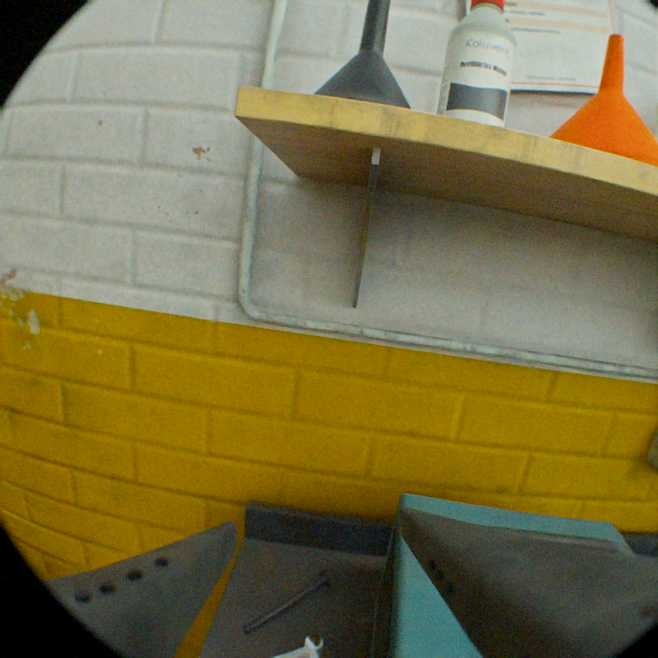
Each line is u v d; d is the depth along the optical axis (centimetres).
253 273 49.7
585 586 5.3
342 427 54.4
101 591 5.9
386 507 57.3
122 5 41.9
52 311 50.5
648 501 58.1
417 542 11.7
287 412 53.9
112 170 46.6
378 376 52.8
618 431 55.1
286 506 57.2
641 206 29.3
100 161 46.4
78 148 45.9
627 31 43.1
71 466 55.9
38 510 58.1
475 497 57.1
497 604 6.1
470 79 32.9
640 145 28.9
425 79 44.9
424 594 28.9
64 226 48.0
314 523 54.4
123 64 43.7
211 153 46.5
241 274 47.2
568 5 41.5
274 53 42.0
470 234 48.9
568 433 55.0
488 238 49.0
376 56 31.3
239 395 53.3
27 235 48.2
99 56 43.3
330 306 50.7
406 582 30.0
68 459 55.6
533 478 56.6
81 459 55.6
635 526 59.2
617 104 31.7
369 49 31.5
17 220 47.7
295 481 56.2
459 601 7.9
